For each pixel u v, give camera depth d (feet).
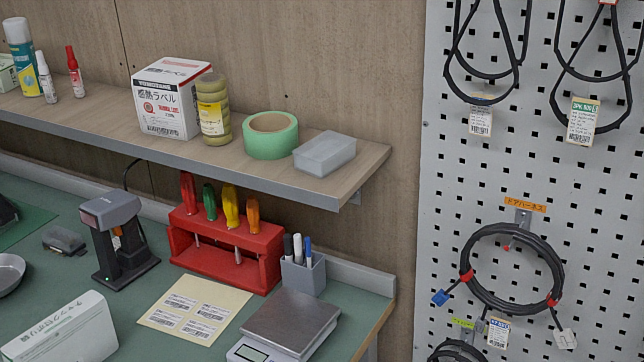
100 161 5.574
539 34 3.180
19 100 4.850
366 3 3.646
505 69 3.347
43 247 5.166
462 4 3.299
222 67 4.395
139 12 4.535
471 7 3.363
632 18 2.944
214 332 4.266
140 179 5.416
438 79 3.560
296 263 4.424
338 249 4.658
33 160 6.086
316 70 4.027
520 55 3.275
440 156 3.875
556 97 3.284
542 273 3.813
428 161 3.840
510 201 3.693
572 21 3.077
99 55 4.949
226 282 4.682
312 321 4.089
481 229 3.743
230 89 4.452
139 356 4.124
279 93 4.257
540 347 4.075
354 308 4.413
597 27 3.034
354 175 3.719
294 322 4.089
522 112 3.411
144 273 4.832
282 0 3.911
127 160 5.383
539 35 3.182
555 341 3.997
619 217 3.417
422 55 3.626
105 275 4.729
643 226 3.376
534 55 3.240
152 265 4.866
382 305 4.427
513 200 3.680
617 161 3.283
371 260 4.549
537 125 3.403
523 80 3.328
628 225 3.414
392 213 4.259
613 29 2.877
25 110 4.691
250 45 4.190
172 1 4.340
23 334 3.727
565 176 3.459
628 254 3.490
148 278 4.780
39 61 4.609
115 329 4.341
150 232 5.277
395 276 4.427
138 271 4.792
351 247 4.586
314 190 3.601
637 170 3.255
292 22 3.949
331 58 3.931
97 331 3.998
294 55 4.056
